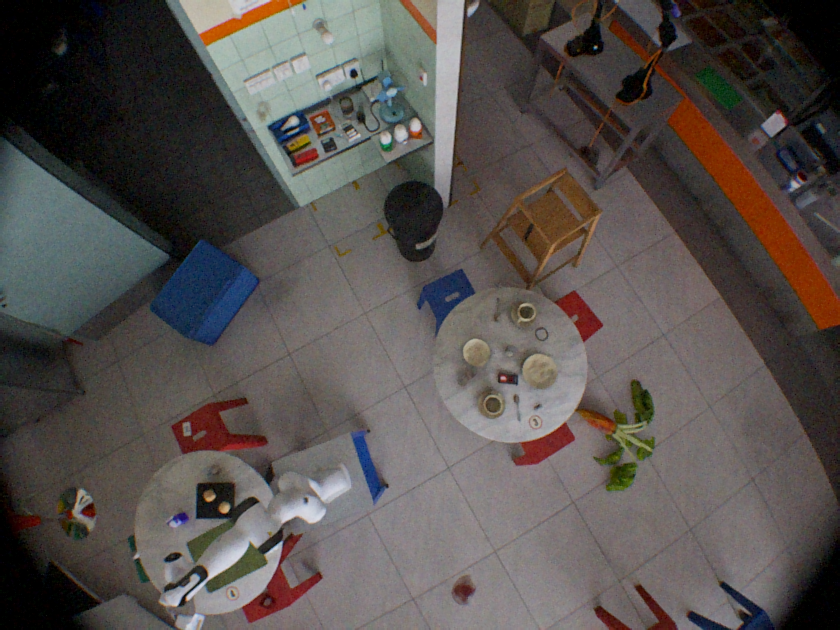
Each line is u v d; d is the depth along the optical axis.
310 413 2.740
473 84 3.407
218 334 2.855
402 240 2.635
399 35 1.924
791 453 2.629
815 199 2.056
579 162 3.209
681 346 2.833
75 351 2.852
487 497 2.600
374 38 2.110
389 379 2.793
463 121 3.311
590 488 2.605
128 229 2.294
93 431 2.705
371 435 2.702
